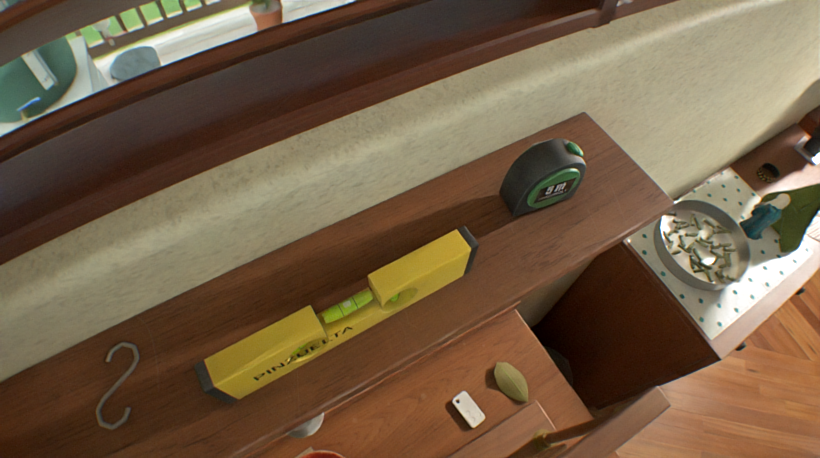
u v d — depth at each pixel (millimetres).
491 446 909
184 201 324
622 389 1445
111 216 316
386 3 305
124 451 309
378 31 390
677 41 480
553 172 373
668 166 911
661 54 485
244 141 332
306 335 307
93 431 314
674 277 1092
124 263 310
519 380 994
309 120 351
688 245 1139
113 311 344
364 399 975
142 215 317
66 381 331
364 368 348
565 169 376
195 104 340
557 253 405
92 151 315
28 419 313
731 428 1707
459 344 1043
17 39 213
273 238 384
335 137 359
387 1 305
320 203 379
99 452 307
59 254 299
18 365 326
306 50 375
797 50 764
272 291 377
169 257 331
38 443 305
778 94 956
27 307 287
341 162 355
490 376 1009
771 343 1894
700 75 599
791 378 1812
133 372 338
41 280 289
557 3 425
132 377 336
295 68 363
